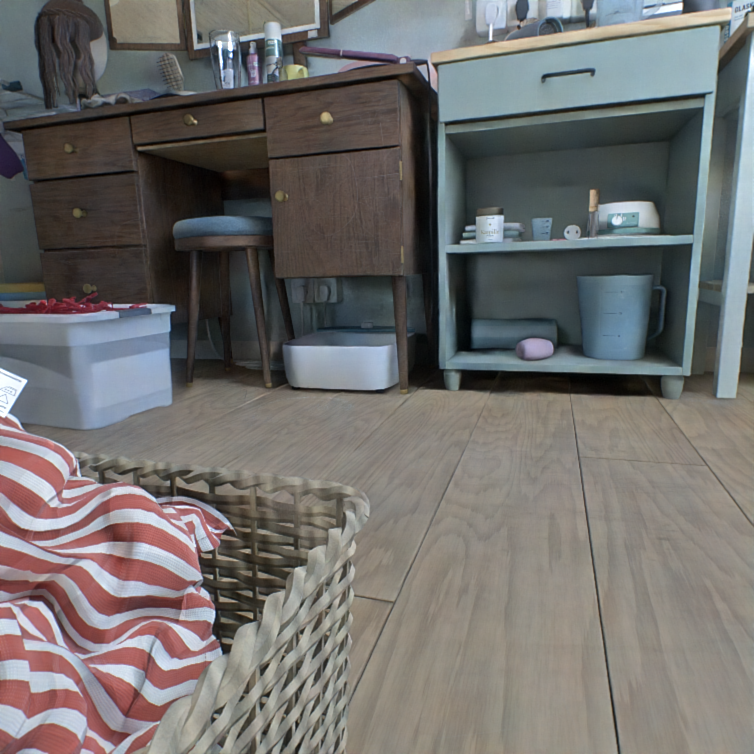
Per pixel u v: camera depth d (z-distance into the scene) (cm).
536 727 39.2
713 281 143.8
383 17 164.7
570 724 39.4
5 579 23.2
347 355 140.1
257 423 118.7
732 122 143.9
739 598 53.2
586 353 141.6
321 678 27.8
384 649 47.7
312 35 164.5
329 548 26.0
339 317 188.5
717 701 41.0
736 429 104.4
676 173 137.2
